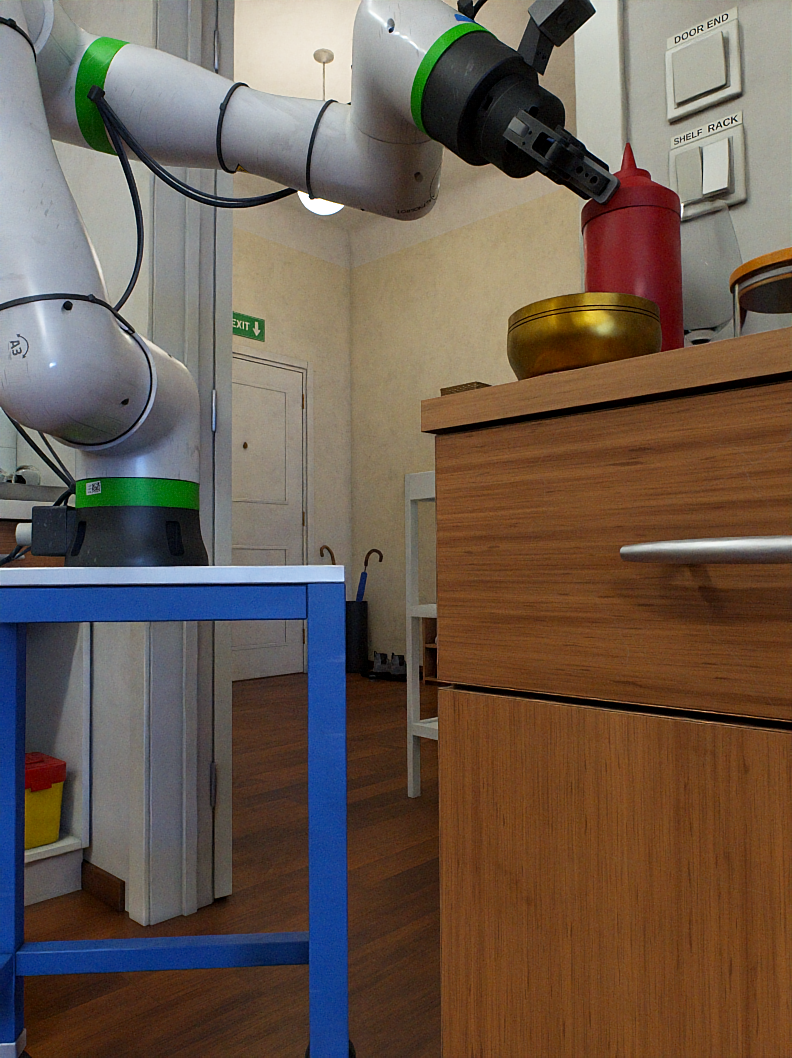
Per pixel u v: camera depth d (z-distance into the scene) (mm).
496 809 496
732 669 399
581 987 451
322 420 5584
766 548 354
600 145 913
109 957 1031
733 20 818
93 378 689
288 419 5365
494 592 502
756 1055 385
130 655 1618
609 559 448
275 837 2074
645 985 425
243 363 5111
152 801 1572
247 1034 1188
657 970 421
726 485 405
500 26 3547
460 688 529
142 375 766
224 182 1756
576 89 937
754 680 392
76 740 1745
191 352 1667
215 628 1696
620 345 519
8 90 708
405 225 5463
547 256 4669
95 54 868
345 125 843
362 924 1559
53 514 863
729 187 809
